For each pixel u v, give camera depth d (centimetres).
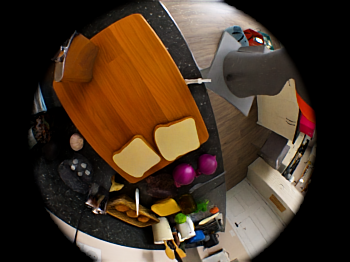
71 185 25.2
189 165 32.7
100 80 17.2
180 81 21.7
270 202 143.3
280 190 118.8
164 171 36.5
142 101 21.9
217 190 53.0
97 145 23.3
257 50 21.9
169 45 19.9
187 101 24.2
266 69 18.2
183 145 27.7
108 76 17.4
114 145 24.5
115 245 25.1
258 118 158.8
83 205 25.5
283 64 11.5
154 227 47.2
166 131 24.9
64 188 21.1
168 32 17.9
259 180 181.0
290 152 156.6
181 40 19.7
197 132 27.0
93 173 30.3
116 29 12.3
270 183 146.8
